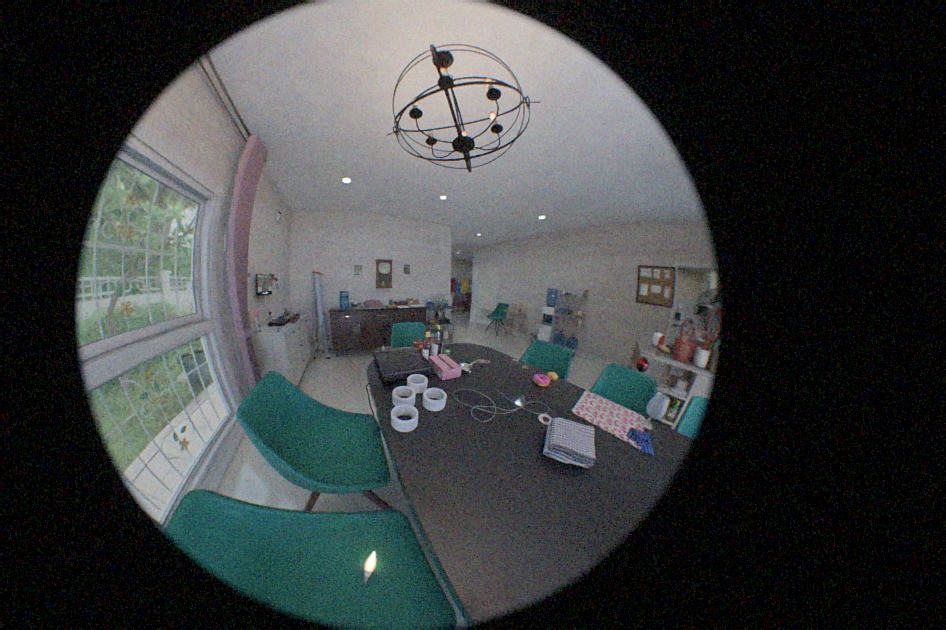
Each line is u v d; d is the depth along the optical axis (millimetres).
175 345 426
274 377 627
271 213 1618
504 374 825
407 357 985
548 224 2298
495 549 96
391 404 639
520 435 398
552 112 387
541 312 2872
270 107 462
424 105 670
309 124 754
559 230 2382
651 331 825
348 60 282
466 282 7842
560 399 511
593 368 1657
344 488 399
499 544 104
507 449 358
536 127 588
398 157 1338
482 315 5285
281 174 1326
